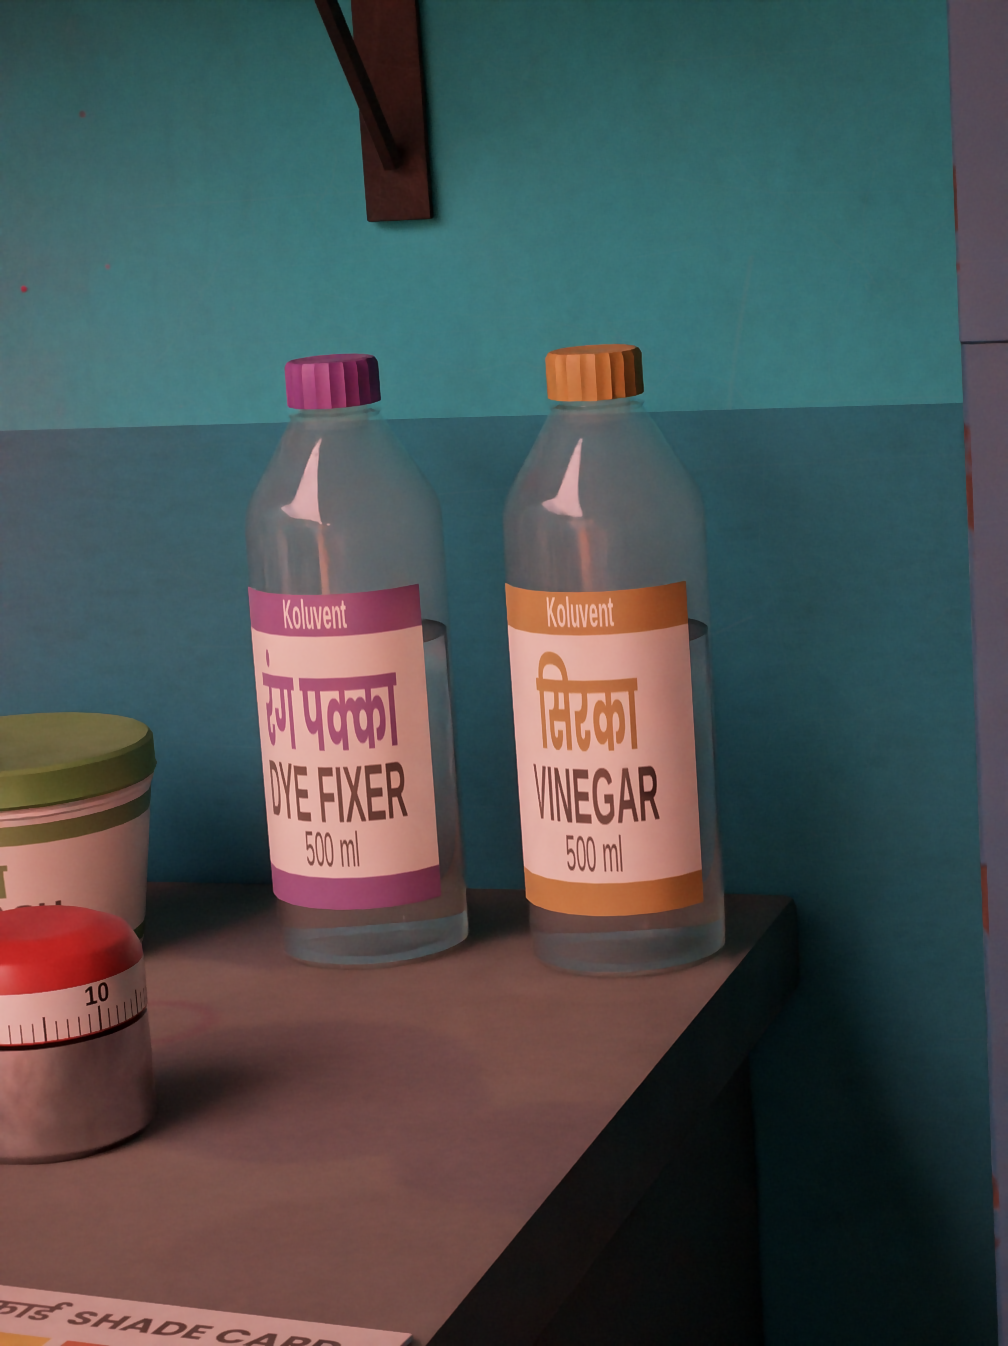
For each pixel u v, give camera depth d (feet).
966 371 2.474
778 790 3.619
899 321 3.464
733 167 3.486
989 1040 2.584
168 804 3.867
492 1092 3.002
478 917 3.610
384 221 3.625
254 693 3.800
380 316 3.651
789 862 3.633
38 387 3.806
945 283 3.440
